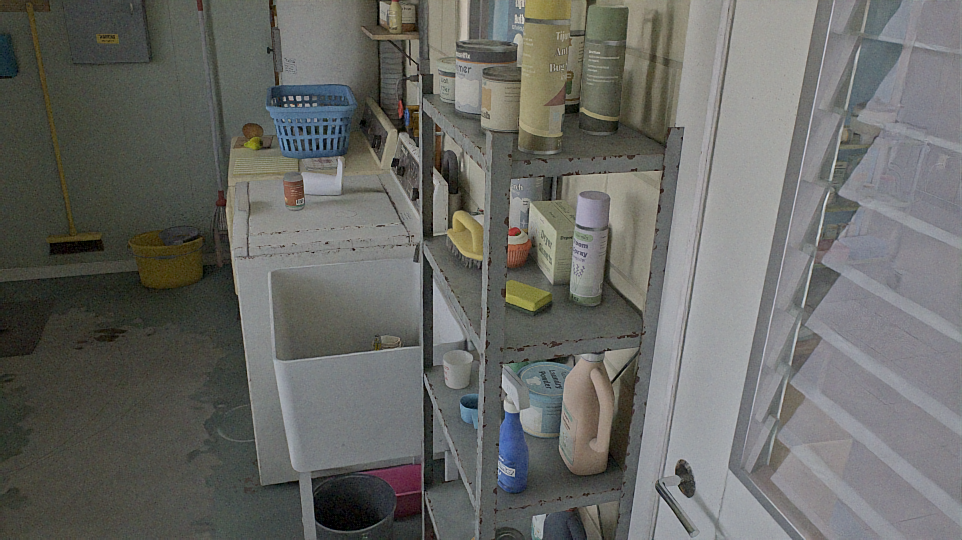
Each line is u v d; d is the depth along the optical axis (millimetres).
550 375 1557
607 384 1339
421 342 1736
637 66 1278
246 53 3962
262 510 2503
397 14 2870
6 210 3935
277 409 2467
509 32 1479
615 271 1435
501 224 1105
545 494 1373
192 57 3896
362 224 2416
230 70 3973
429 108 1444
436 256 1541
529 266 1507
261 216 2458
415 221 2466
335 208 2551
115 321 3686
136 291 4001
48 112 3754
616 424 1487
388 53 3241
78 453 2744
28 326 3598
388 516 2145
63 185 3905
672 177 1154
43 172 3913
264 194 2668
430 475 1909
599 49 1177
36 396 3071
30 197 3943
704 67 1060
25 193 3928
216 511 2491
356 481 2320
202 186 4170
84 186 3997
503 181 1079
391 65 3263
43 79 3691
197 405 3050
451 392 1676
